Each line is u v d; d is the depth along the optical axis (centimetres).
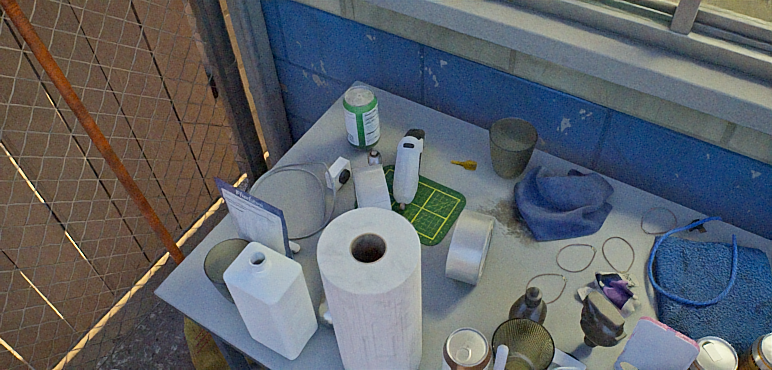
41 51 104.5
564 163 117.2
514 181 115.0
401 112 128.8
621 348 92.5
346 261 72.3
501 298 99.3
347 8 136.2
